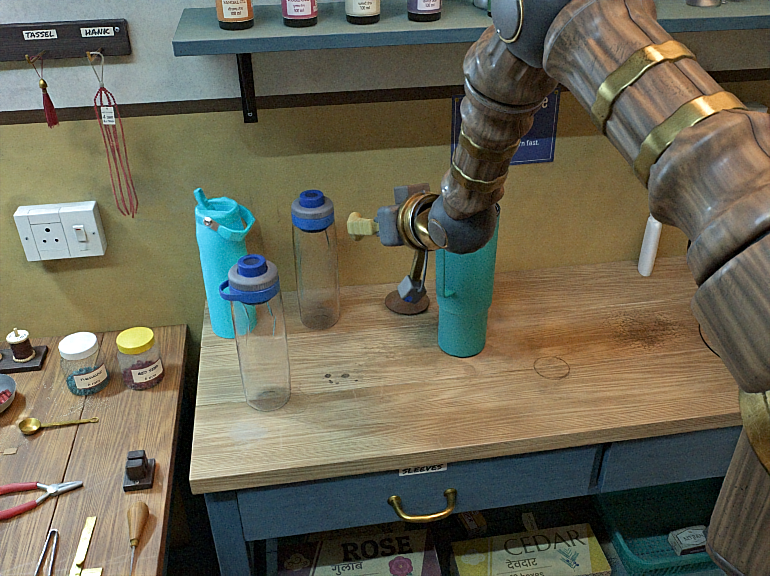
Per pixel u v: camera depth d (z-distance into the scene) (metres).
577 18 0.444
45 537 0.951
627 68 0.422
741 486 0.525
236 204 1.144
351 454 1.005
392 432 1.041
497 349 1.204
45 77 1.090
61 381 1.220
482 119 0.612
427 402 1.095
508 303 1.320
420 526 1.577
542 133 1.269
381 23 0.975
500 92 0.563
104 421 1.137
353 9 0.958
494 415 1.070
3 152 1.139
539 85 0.561
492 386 1.125
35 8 1.038
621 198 1.370
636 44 0.425
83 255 1.217
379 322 1.272
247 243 1.294
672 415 1.067
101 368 1.182
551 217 1.368
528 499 1.119
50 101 1.045
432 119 1.225
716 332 0.365
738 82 1.280
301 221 1.136
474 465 1.058
